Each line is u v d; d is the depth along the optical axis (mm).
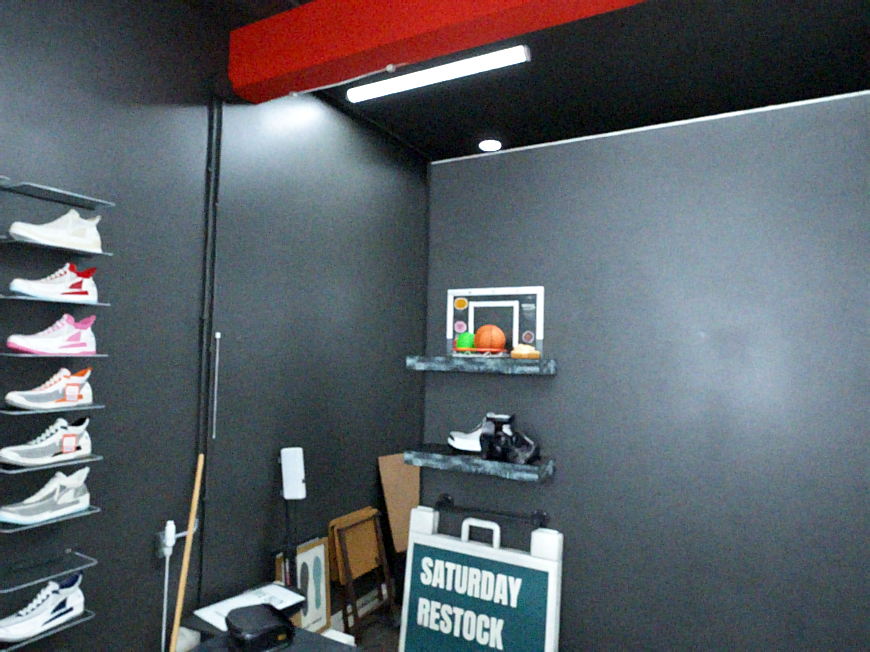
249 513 3085
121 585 2450
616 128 4122
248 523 3079
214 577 2881
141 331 2532
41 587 2170
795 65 3177
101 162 2375
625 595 2199
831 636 1877
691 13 2719
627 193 2273
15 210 2094
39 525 2164
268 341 3210
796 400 1958
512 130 4206
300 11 2731
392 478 4185
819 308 1940
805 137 1985
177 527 2692
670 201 2192
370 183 4091
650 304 2209
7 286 2071
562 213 2401
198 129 2798
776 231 2014
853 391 1882
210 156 2849
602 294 2301
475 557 2412
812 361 1942
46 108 2187
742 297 2055
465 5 2284
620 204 2285
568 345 2359
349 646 1511
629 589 2193
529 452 2203
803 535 1929
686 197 2165
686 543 2103
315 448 3562
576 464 2317
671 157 2199
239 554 3024
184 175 2728
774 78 3330
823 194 1951
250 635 1433
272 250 3238
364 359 4024
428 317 2696
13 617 1998
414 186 4639
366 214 4047
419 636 2467
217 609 2729
